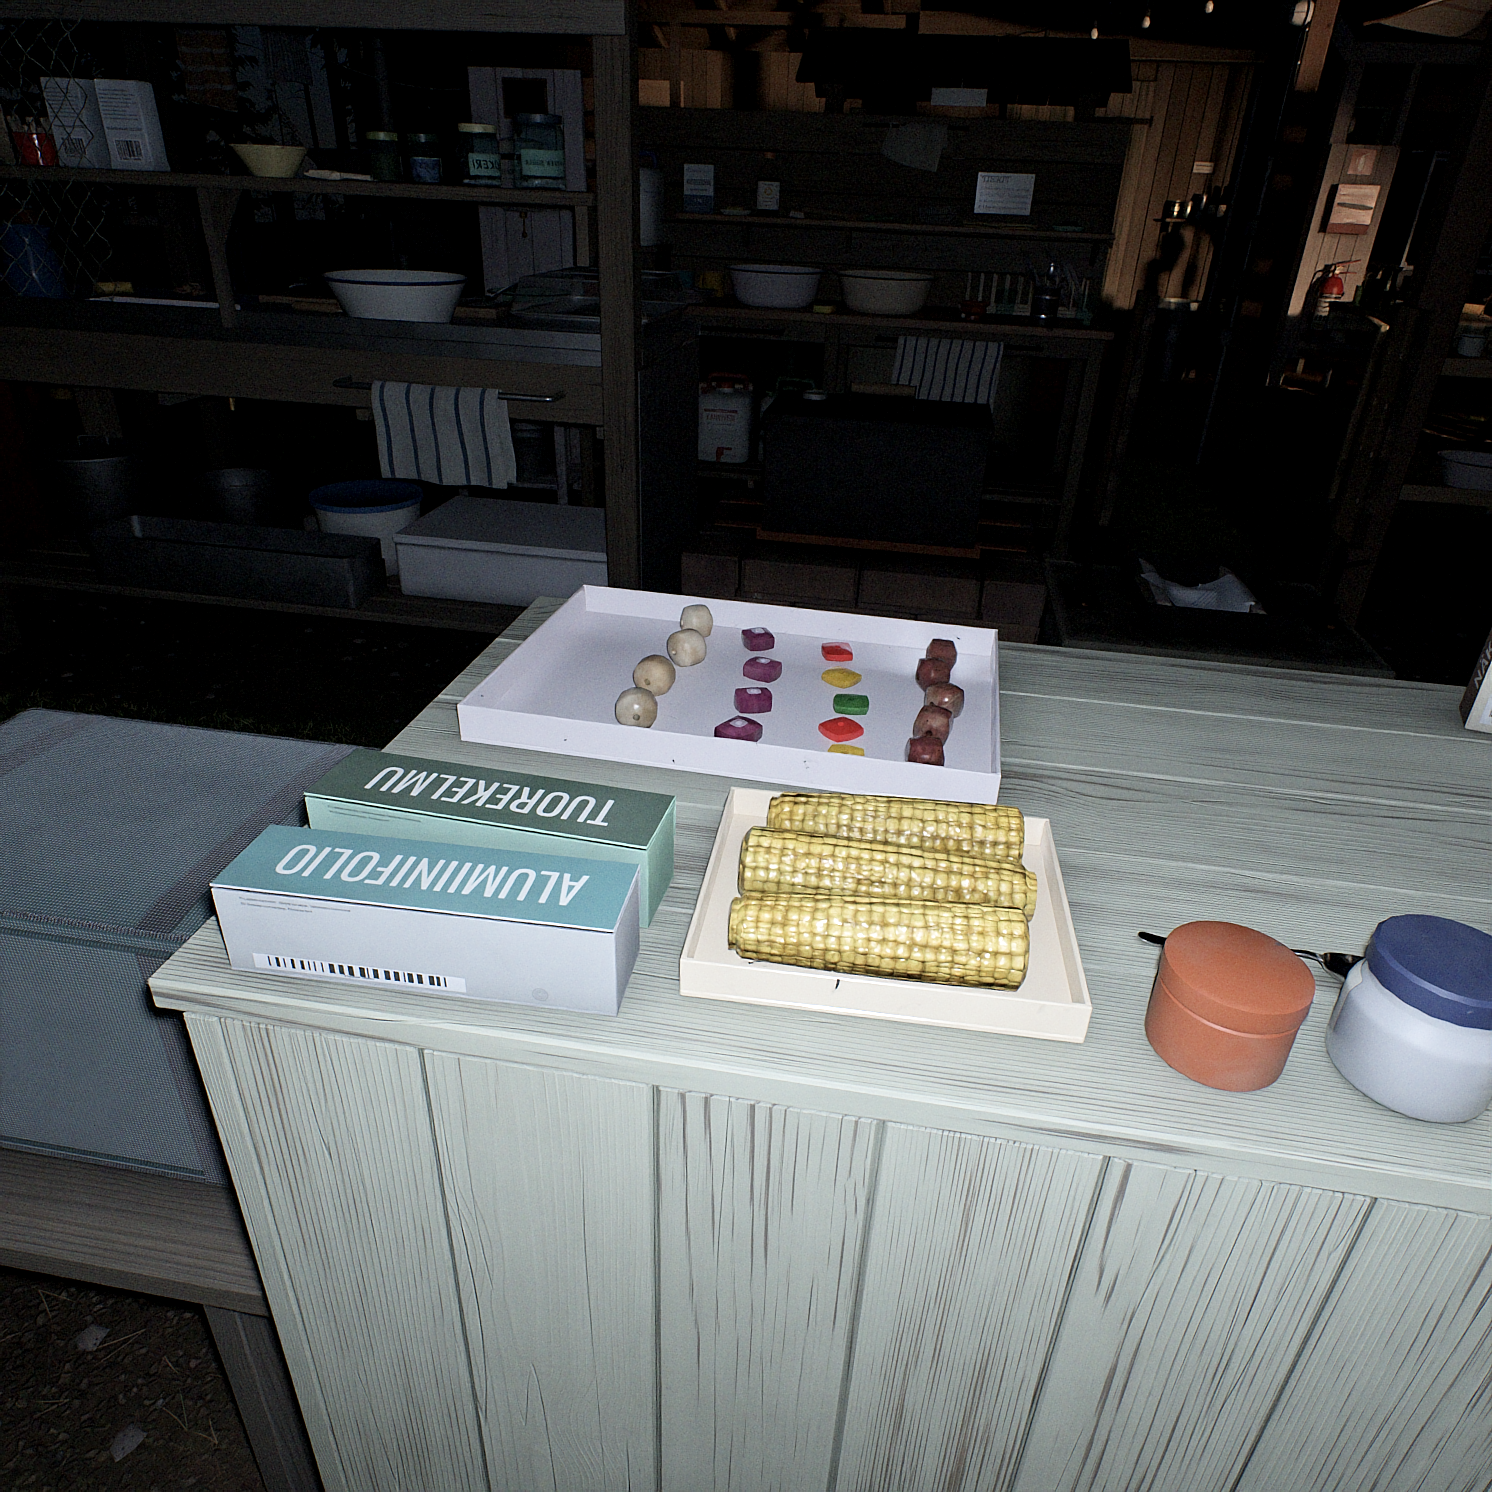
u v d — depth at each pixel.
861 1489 0.640
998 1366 0.562
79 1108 0.835
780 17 7.366
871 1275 0.543
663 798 0.597
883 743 0.777
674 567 2.671
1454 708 0.884
